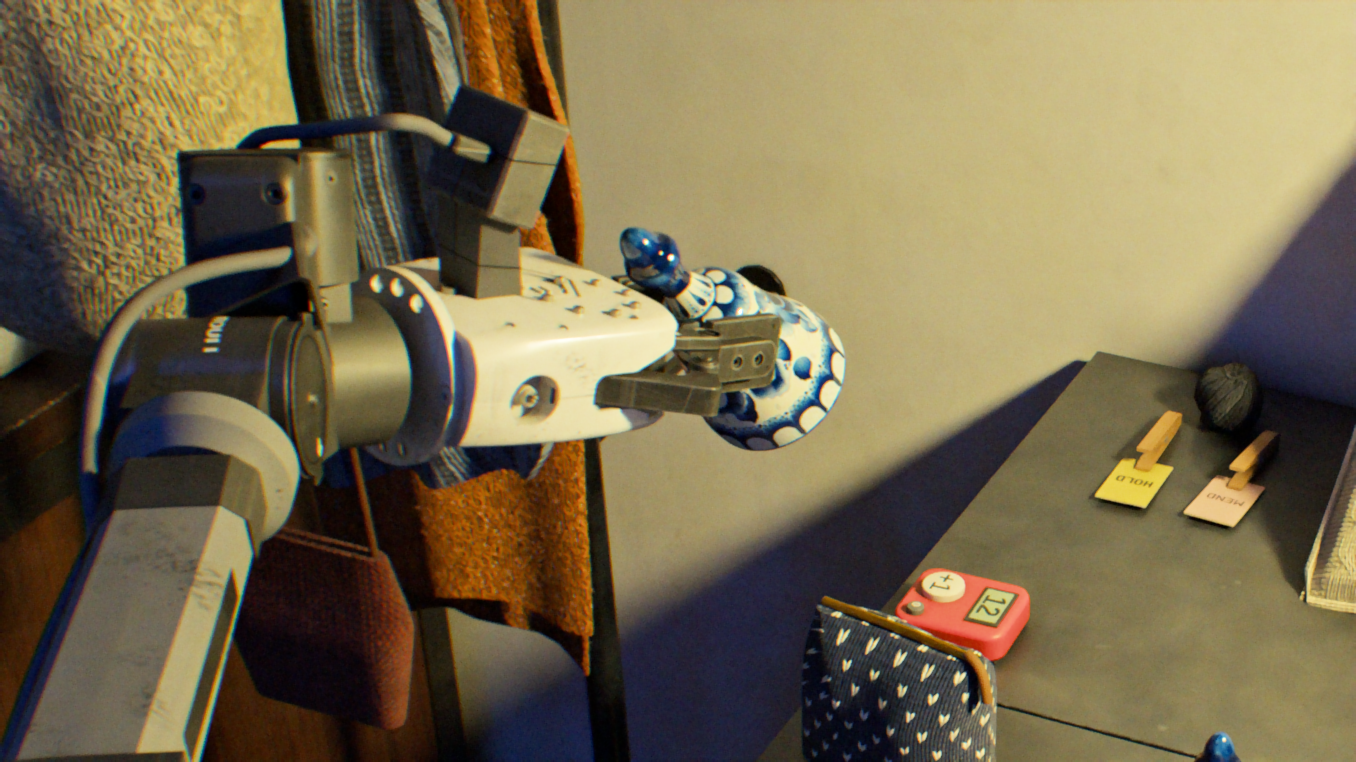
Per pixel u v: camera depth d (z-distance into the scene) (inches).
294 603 54.67
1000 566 59.84
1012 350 71.10
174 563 27.58
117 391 29.97
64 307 43.93
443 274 36.22
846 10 67.22
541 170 35.47
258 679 56.45
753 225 72.04
